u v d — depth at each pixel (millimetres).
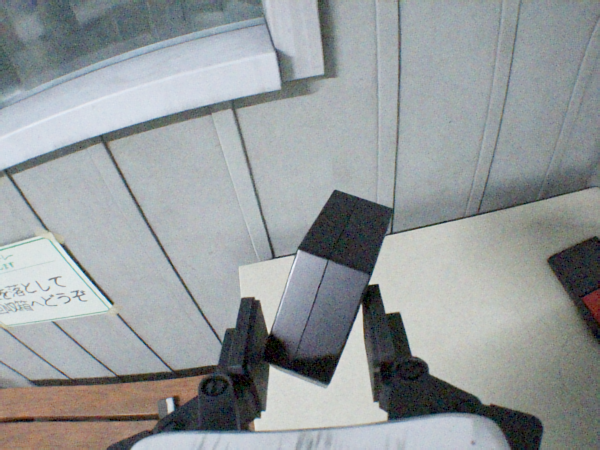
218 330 728
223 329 727
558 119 467
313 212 533
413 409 101
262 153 450
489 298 445
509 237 501
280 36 336
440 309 448
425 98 424
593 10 349
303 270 139
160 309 650
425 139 468
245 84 352
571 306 412
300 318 141
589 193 529
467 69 399
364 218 159
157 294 617
